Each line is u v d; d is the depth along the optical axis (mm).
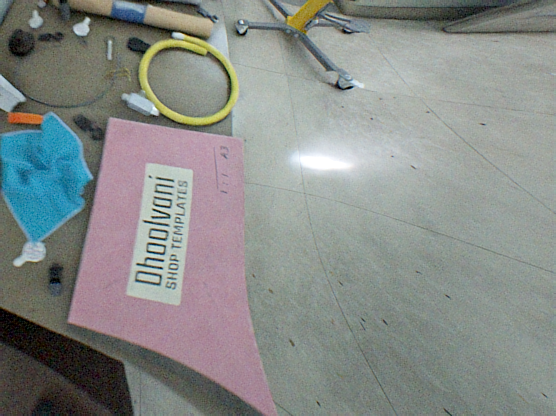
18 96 501
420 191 948
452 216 905
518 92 1142
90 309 310
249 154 1146
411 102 1150
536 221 900
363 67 1292
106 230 375
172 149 432
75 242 385
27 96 549
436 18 1410
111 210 392
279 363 739
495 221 898
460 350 755
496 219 901
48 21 663
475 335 769
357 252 859
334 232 896
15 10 703
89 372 378
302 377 726
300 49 1430
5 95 467
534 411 717
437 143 1040
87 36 619
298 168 1055
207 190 384
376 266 838
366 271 832
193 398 261
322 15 1256
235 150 411
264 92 1314
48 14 677
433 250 858
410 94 1173
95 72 561
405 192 949
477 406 715
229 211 358
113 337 287
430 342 759
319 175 1019
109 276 335
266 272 857
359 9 1467
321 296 805
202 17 611
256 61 1433
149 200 392
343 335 762
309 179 1018
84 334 293
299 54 1411
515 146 1023
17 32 578
